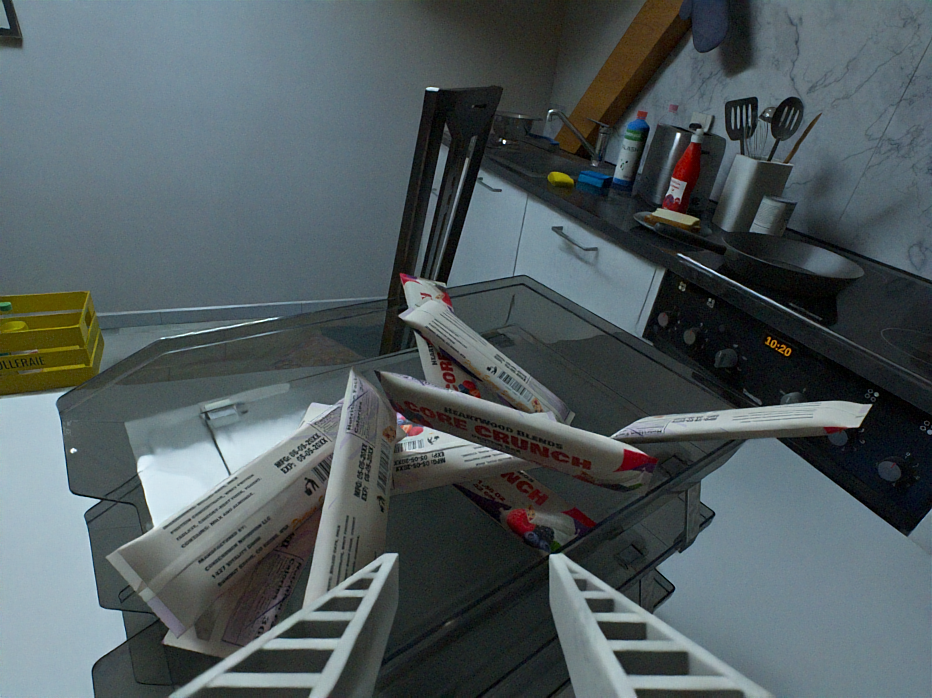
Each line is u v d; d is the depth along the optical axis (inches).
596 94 78.41
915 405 27.83
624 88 73.35
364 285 100.80
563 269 57.84
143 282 84.39
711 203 64.06
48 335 67.11
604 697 3.45
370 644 4.37
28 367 68.00
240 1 70.72
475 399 10.04
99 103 70.34
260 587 8.85
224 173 80.86
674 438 12.81
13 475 19.98
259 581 8.93
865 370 29.90
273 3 72.28
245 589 8.81
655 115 72.64
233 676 3.35
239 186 82.69
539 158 81.31
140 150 74.95
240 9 71.17
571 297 57.01
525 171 65.53
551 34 90.04
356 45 79.01
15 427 22.17
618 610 4.61
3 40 63.53
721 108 62.99
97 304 83.33
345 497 8.99
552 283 60.17
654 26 66.81
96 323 78.13
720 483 25.01
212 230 84.49
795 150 47.46
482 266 76.85
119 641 15.30
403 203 95.26
